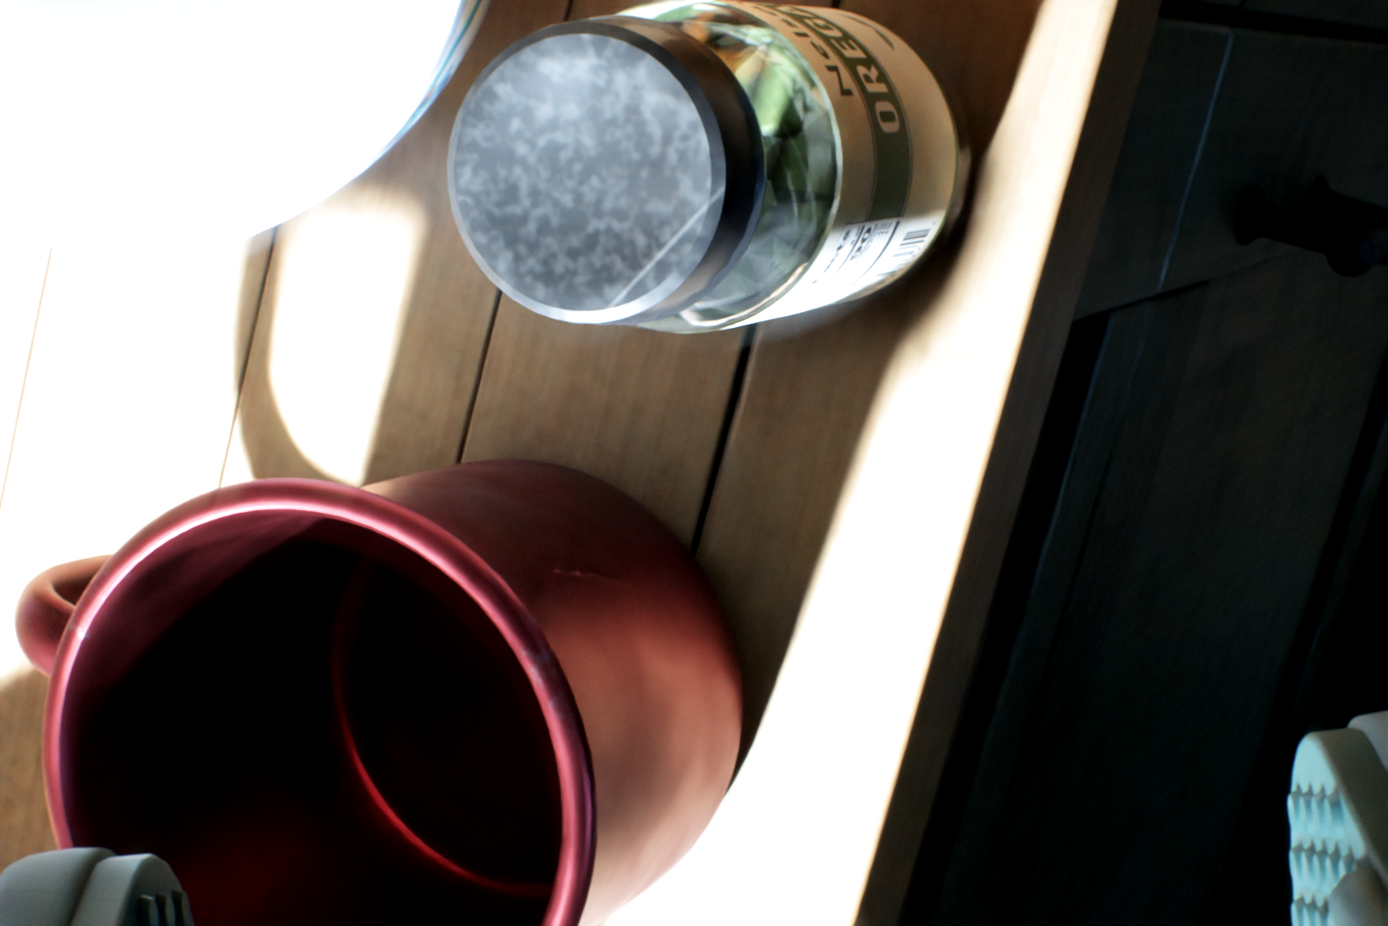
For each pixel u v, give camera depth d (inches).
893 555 17.76
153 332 19.55
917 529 17.68
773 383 17.90
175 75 18.35
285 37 18.27
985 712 24.02
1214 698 39.00
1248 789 46.84
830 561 17.92
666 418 18.20
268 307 19.18
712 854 18.50
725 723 17.74
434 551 15.39
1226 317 29.95
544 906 18.74
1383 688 52.07
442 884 18.93
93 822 16.68
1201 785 40.81
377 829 19.09
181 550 16.22
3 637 20.37
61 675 16.41
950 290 17.39
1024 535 23.69
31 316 19.91
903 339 17.55
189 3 18.49
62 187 17.55
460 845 19.10
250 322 19.25
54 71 18.22
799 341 17.80
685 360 18.10
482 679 18.78
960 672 18.73
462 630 18.79
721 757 17.76
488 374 18.63
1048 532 23.62
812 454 17.87
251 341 19.30
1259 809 47.00
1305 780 7.34
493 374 18.62
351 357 18.99
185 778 17.56
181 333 19.46
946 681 18.43
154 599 16.64
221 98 18.22
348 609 19.15
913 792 18.60
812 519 17.93
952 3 17.14
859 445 17.74
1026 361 17.61
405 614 18.94
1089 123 17.15
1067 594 25.23
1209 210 25.40
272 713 18.57
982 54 17.12
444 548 15.38
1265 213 27.15
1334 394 40.54
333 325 19.01
